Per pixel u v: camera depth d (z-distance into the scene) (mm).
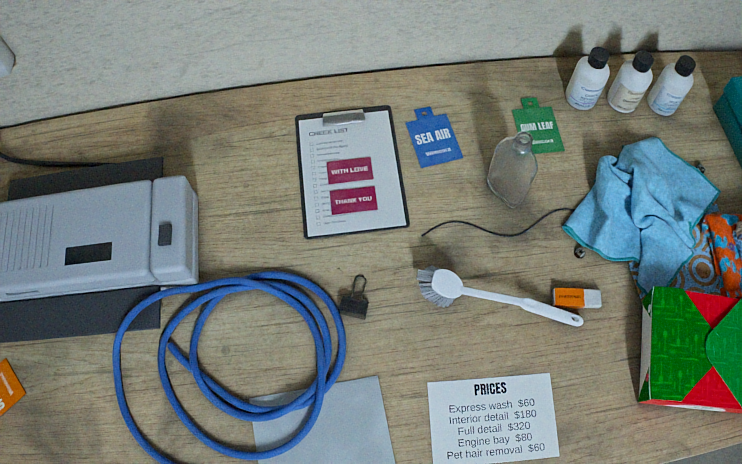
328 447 669
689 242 733
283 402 690
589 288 736
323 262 757
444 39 836
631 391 684
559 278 742
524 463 656
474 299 734
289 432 676
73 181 777
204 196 797
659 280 721
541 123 830
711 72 870
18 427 676
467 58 881
